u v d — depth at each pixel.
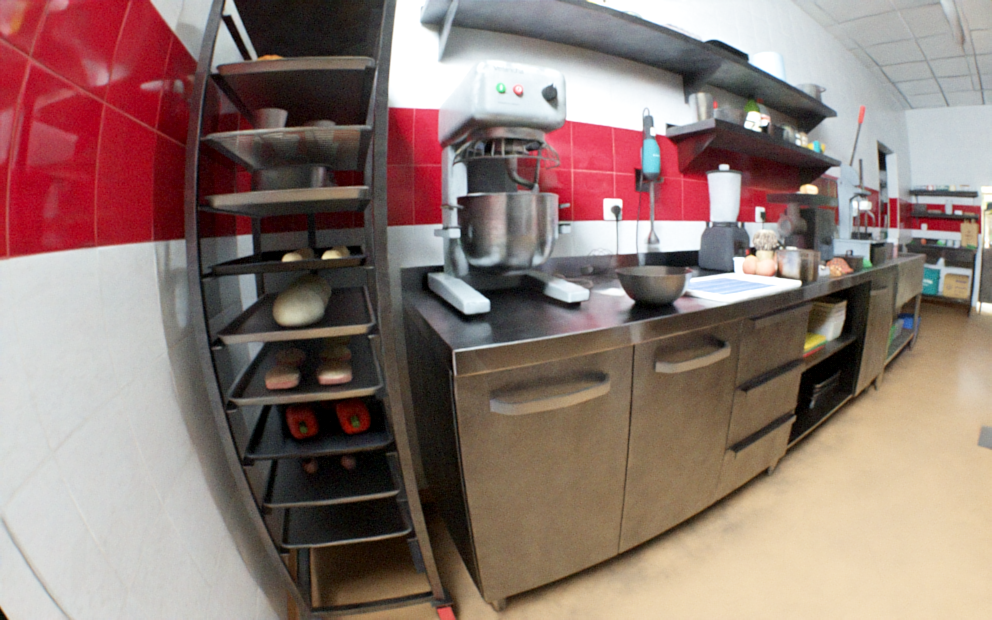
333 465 0.820
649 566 1.019
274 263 0.599
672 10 1.718
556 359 0.756
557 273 1.521
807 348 1.489
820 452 1.494
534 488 0.785
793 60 2.287
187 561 0.331
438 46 1.238
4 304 0.105
